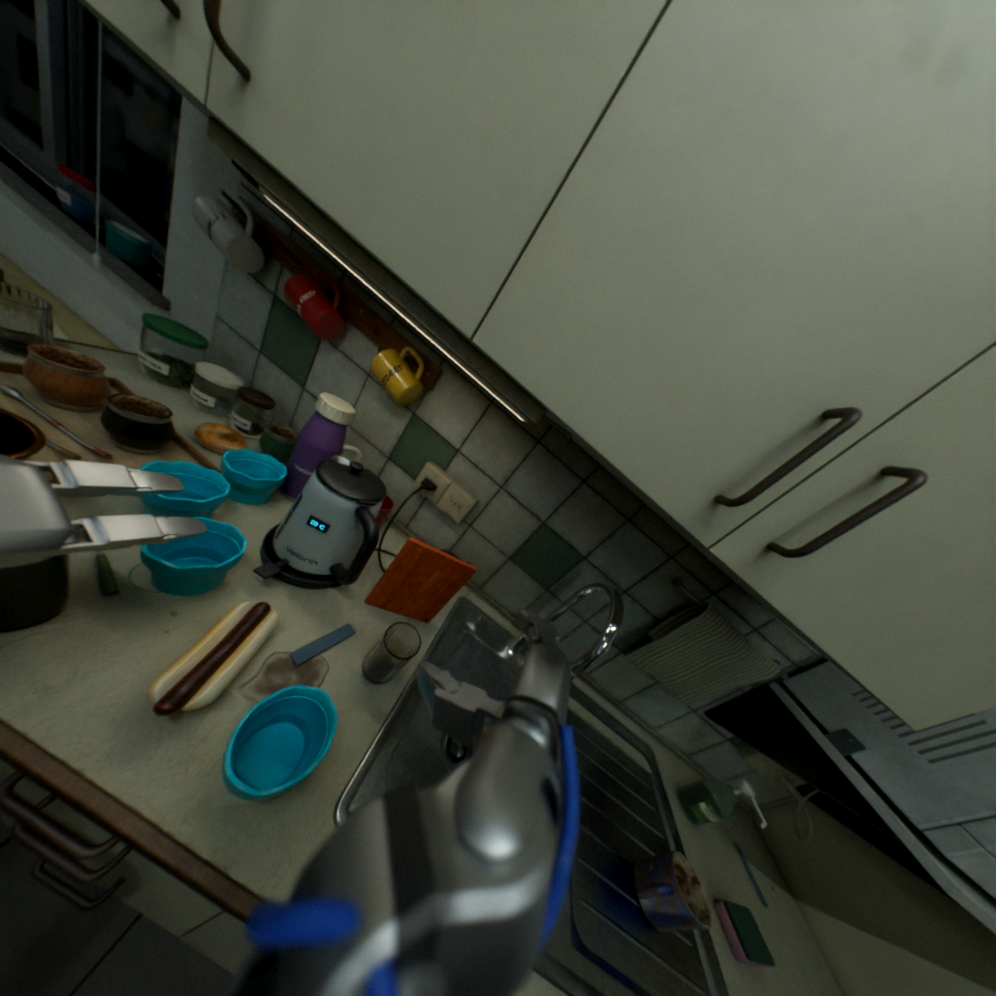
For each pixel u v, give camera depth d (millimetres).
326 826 306
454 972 85
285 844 280
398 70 244
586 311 274
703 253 241
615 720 771
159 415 481
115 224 687
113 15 275
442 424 662
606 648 428
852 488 276
